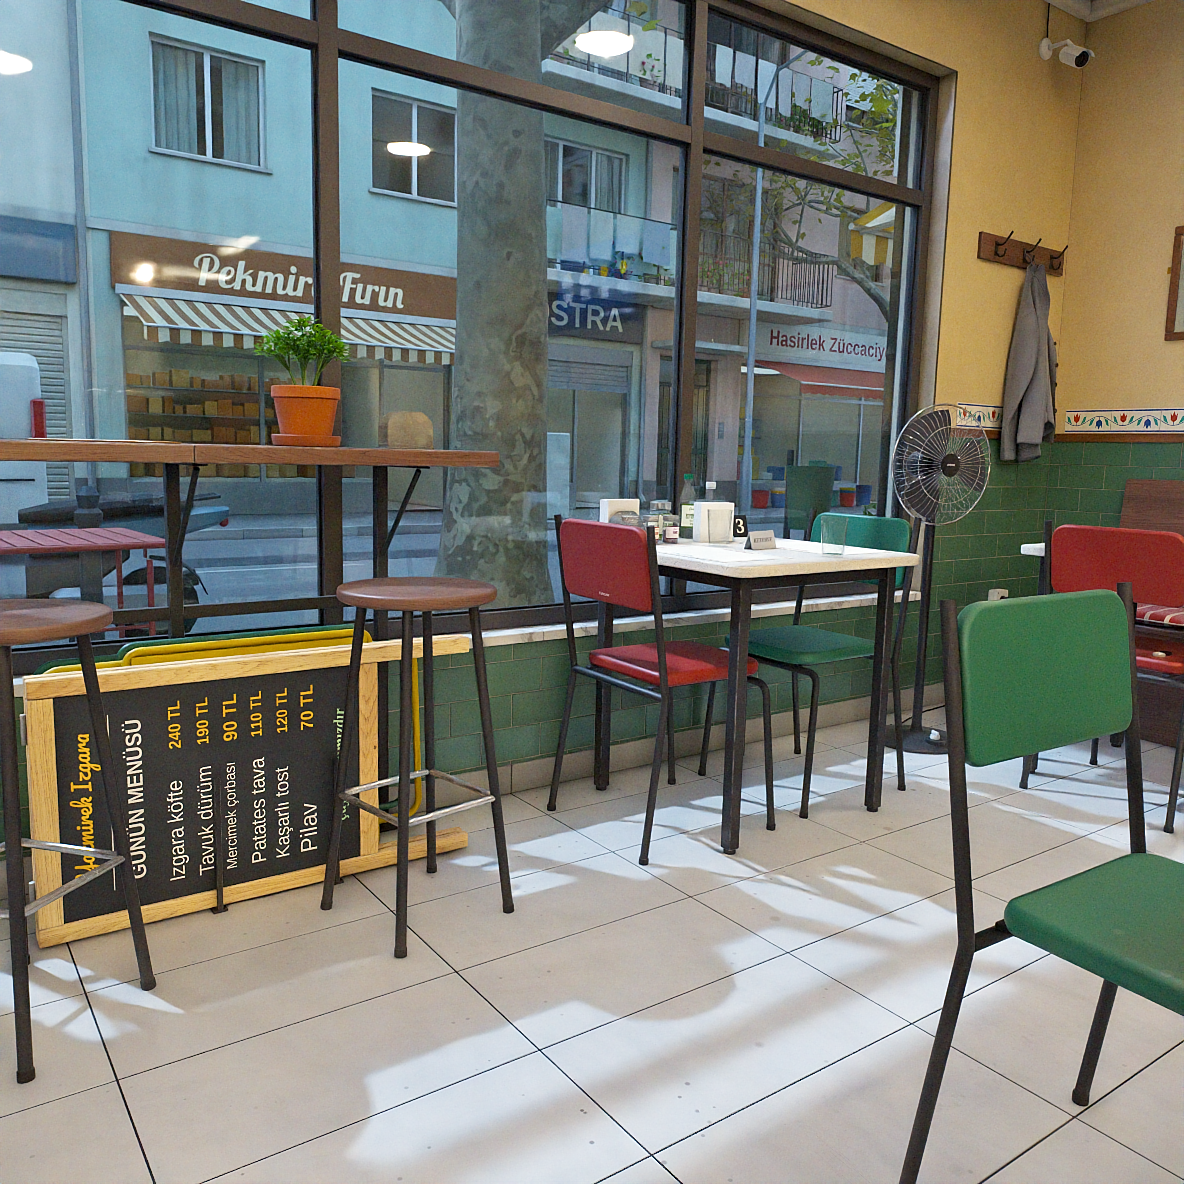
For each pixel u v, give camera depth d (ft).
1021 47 12.794
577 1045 5.536
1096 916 3.945
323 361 7.273
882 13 11.225
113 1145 4.659
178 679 6.681
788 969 6.414
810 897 7.469
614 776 10.132
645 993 6.085
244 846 7.111
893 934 6.922
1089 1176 4.621
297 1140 4.725
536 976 6.249
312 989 6.034
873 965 6.492
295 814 7.307
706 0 10.081
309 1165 4.562
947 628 4.018
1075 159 13.811
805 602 11.794
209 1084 5.119
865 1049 5.568
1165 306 12.961
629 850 8.260
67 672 6.413
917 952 6.678
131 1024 5.625
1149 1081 5.345
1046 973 6.447
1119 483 13.574
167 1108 4.927
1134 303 13.277
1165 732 11.751
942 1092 5.207
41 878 6.340
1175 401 12.929
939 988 6.230
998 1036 5.727
